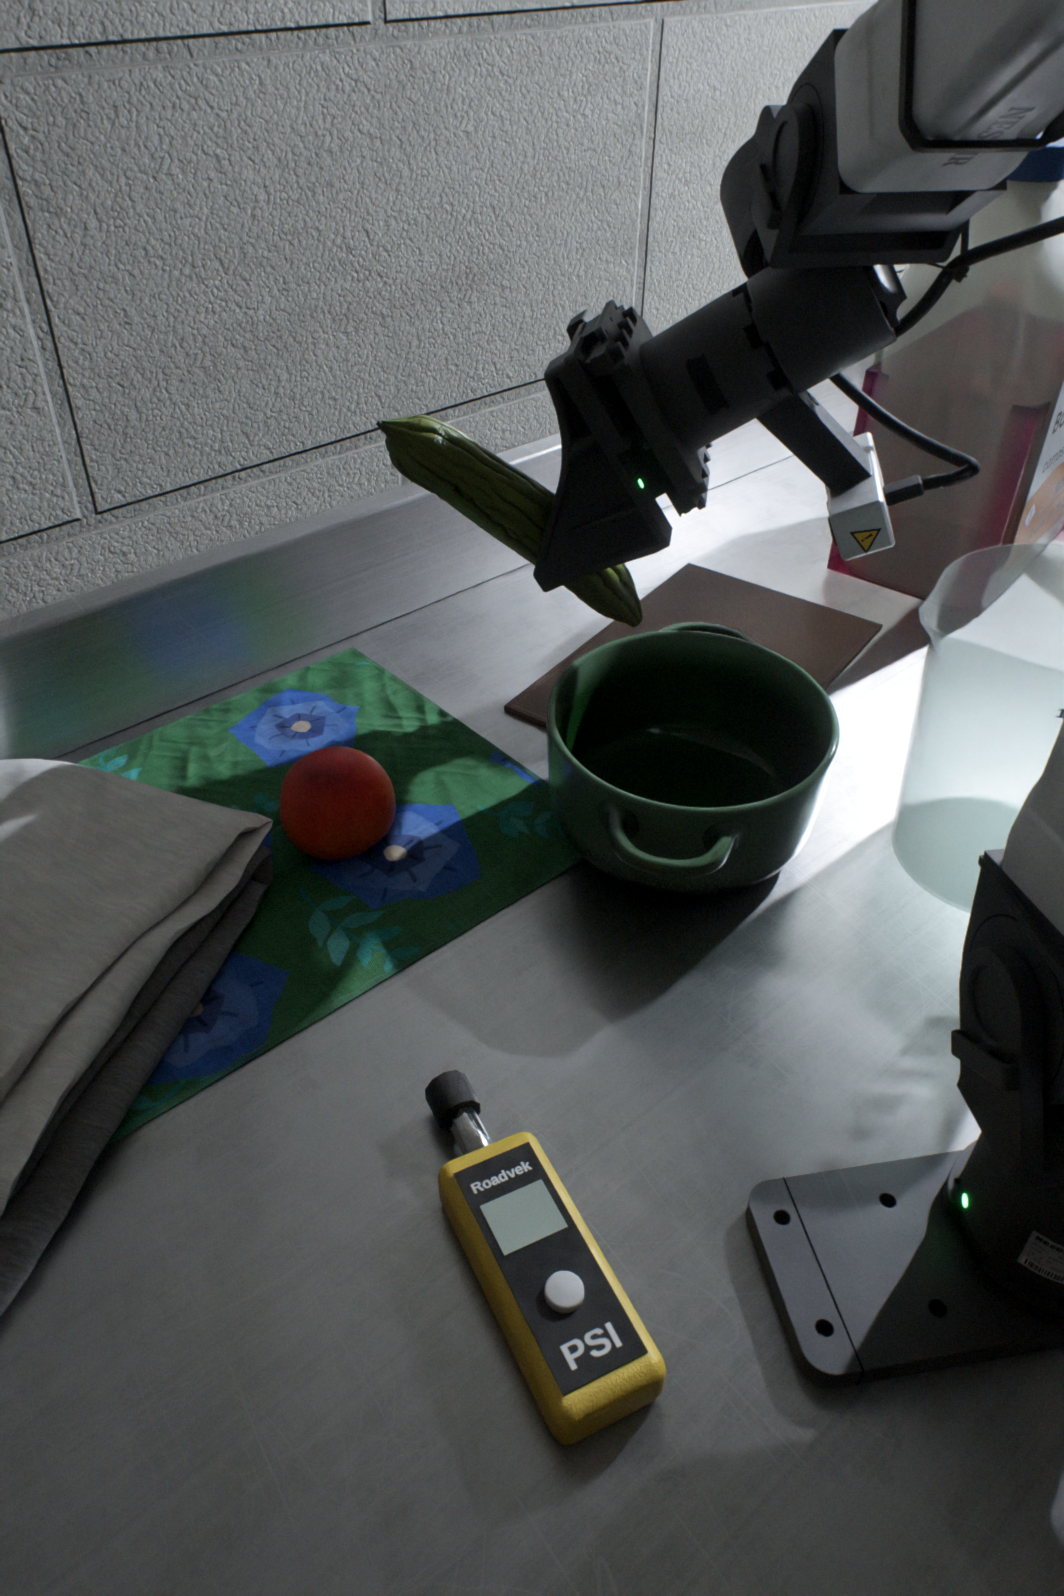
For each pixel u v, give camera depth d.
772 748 0.594
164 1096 0.452
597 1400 0.344
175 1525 0.336
